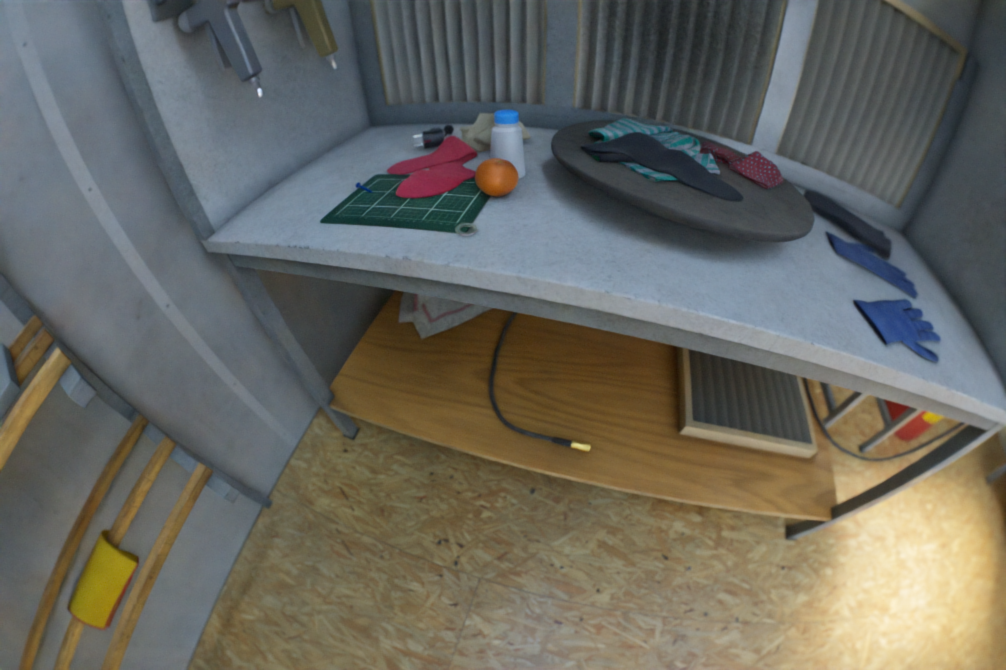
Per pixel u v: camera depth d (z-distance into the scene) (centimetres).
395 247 41.2
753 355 34.6
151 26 23.6
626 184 36.7
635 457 80.6
